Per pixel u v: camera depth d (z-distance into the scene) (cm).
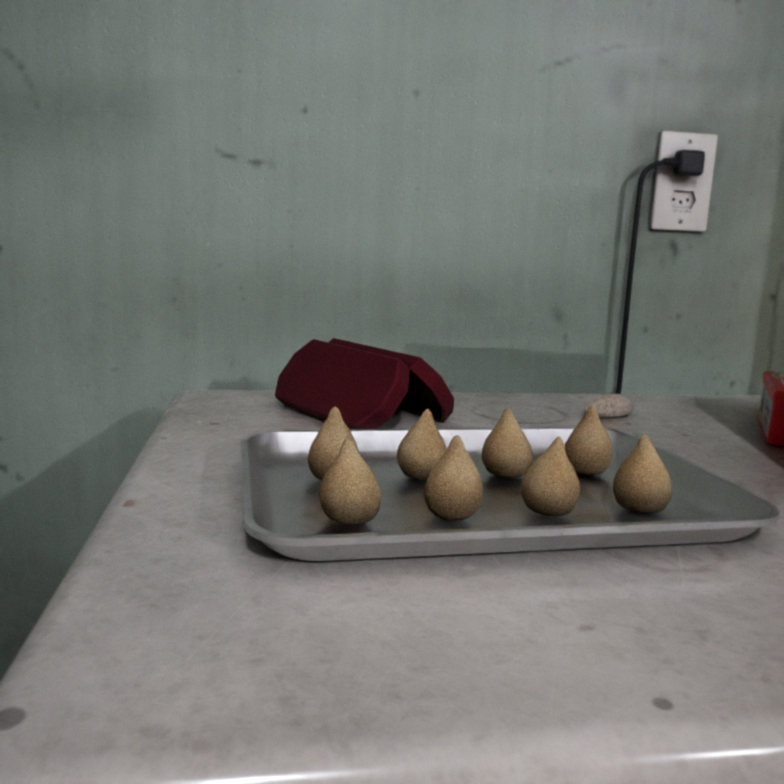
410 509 46.0
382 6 83.8
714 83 91.5
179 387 89.2
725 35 90.4
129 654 29.1
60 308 85.3
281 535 36.3
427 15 84.8
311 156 86.0
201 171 84.5
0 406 86.5
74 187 82.9
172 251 85.9
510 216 91.0
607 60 88.9
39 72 80.0
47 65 80.0
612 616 33.8
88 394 87.7
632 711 26.9
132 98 81.9
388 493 48.8
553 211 91.7
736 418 76.1
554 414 74.4
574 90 89.0
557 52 87.8
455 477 42.7
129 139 82.7
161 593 34.1
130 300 86.3
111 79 81.2
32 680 27.2
